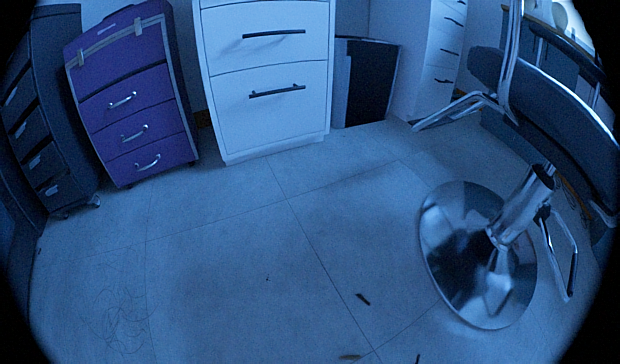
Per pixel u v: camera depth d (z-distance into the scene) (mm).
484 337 222
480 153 783
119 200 561
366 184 632
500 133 903
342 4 815
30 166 198
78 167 397
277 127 660
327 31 511
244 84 524
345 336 308
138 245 437
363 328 318
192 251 449
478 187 582
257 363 262
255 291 385
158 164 601
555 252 289
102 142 434
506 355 146
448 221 475
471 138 894
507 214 327
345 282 402
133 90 419
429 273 385
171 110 525
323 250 466
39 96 158
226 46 434
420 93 845
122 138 460
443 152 775
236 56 463
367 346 286
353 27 928
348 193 605
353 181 643
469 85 1315
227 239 484
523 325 182
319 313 350
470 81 1288
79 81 285
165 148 584
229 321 327
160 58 420
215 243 472
